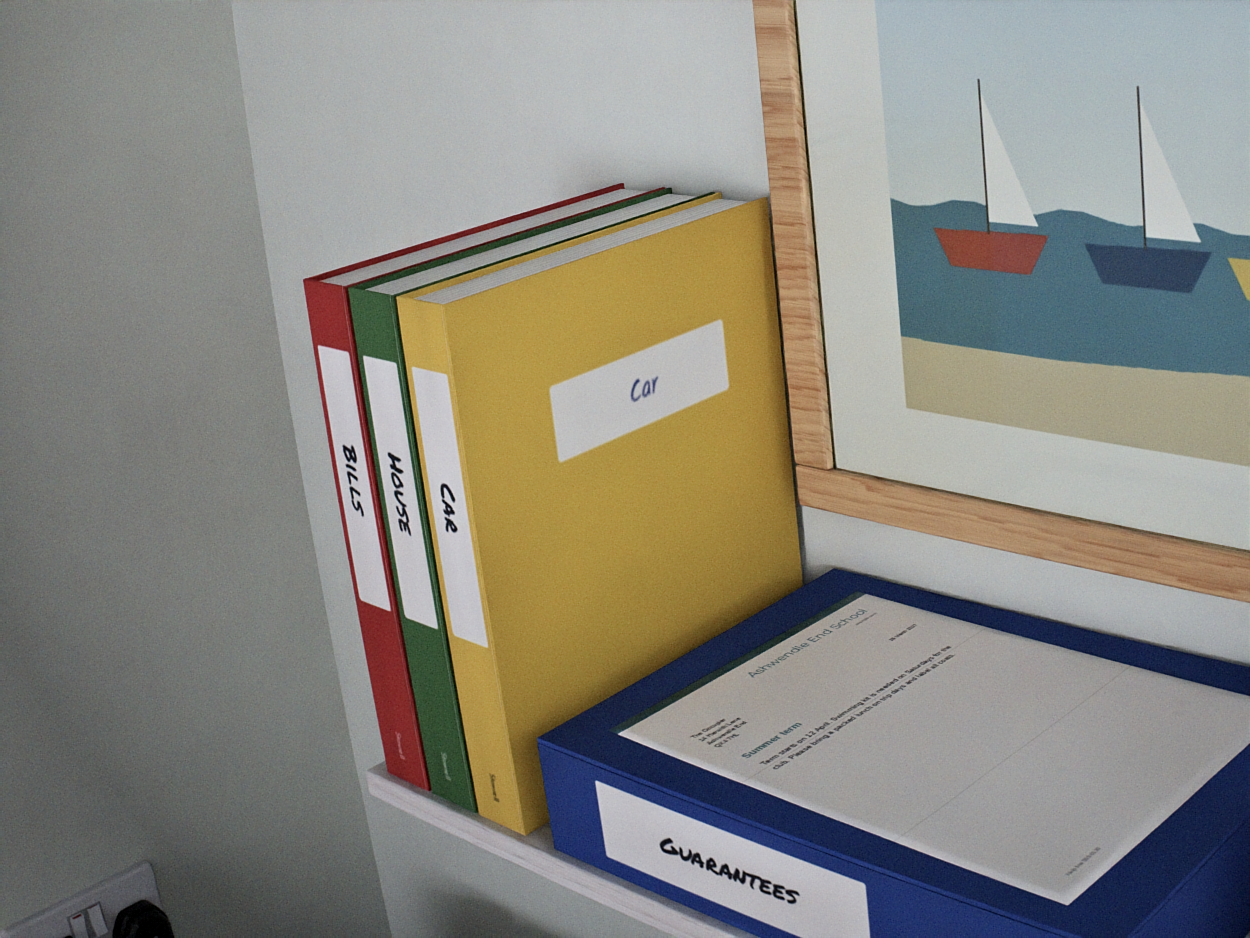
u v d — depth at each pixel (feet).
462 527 3.138
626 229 3.524
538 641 3.245
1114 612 3.368
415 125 4.369
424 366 3.102
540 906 4.809
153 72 4.602
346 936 5.247
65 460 4.462
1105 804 2.784
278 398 4.981
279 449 4.993
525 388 3.185
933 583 3.637
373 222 4.564
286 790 5.057
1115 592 3.357
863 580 3.712
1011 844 2.698
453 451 3.104
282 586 5.022
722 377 3.591
